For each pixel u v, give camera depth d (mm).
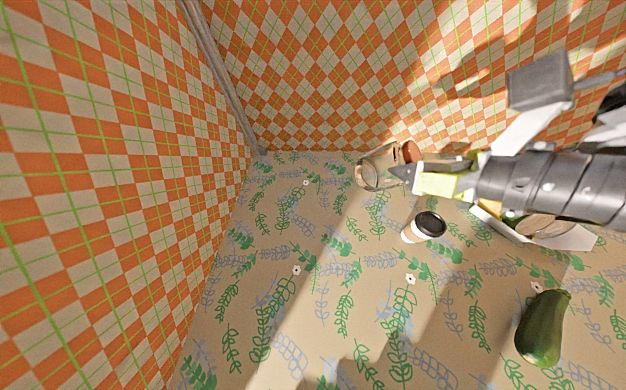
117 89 212
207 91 379
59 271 168
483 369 286
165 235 288
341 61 375
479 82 389
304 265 406
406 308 344
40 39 150
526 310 328
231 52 375
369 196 506
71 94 172
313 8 305
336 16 312
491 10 288
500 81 383
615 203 106
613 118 111
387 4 293
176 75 298
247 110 504
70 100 172
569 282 349
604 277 349
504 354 295
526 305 332
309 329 335
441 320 329
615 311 316
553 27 298
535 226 342
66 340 173
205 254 392
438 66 368
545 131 484
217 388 294
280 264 411
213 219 418
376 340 319
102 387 204
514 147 150
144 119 247
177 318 317
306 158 619
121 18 212
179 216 316
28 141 147
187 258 339
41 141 154
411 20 308
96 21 188
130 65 225
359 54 361
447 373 287
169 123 288
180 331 325
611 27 289
